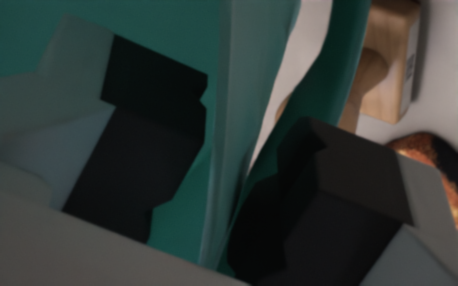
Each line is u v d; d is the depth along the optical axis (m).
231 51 0.087
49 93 0.093
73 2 0.213
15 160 0.087
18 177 0.079
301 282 0.106
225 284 0.067
